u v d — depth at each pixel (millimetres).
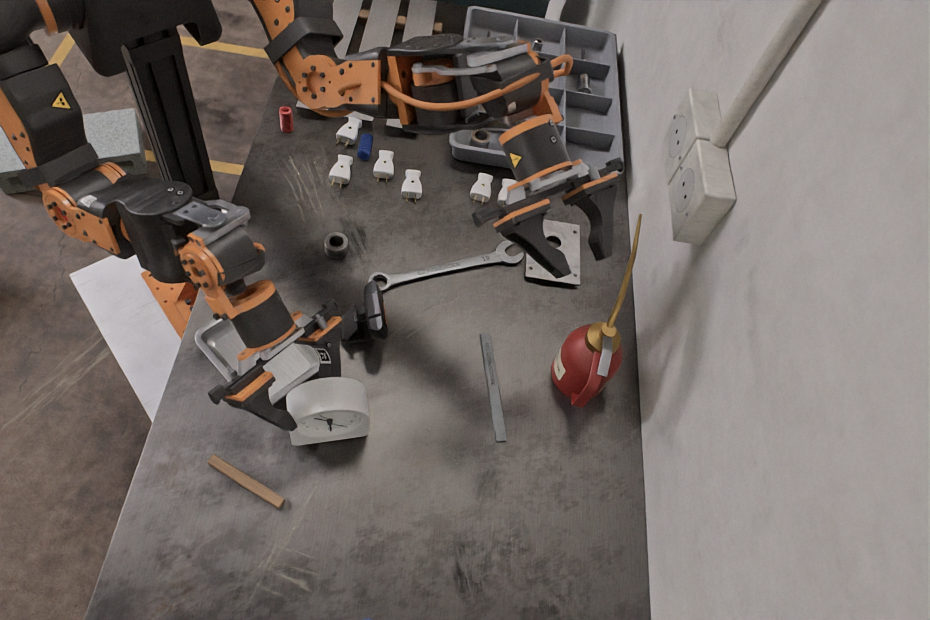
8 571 1408
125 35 709
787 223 585
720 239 714
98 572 1432
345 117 1075
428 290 922
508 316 918
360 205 984
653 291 891
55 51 2233
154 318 1253
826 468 481
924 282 414
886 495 418
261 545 720
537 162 626
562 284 959
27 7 635
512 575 739
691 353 743
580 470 815
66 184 716
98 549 1455
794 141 593
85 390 1639
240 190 969
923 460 393
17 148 703
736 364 638
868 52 504
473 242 977
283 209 961
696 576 649
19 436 1558
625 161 1111
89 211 679
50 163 705
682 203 742
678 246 828
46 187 718
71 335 1709
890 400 428
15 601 1380
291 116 1018
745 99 670
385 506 760
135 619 666
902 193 446
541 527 772
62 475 1526
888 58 480
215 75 2274
